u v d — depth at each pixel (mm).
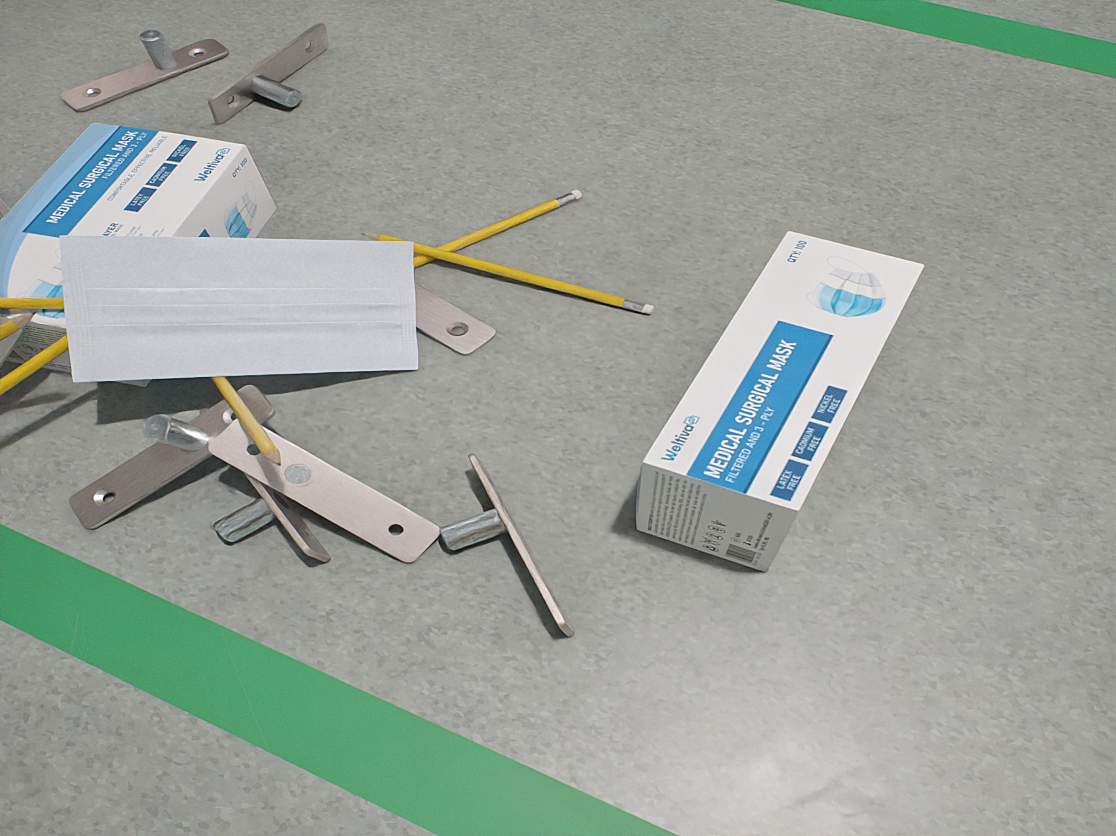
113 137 621
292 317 558
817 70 747
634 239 650
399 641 494
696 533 496
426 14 800
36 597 512
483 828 442
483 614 502
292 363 561
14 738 471
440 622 500
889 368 585
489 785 453
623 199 672
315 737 467
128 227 575
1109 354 587
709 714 470
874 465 547
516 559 519
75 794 455
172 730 471
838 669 481
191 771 460
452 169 693
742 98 730
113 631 500
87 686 485
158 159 608
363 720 471
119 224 576
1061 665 480
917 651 485
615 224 658
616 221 660
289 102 723
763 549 481
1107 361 584
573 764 458
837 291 494
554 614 473
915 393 574
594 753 461
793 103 726
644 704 473
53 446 566
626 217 662
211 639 496
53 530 535
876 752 458
